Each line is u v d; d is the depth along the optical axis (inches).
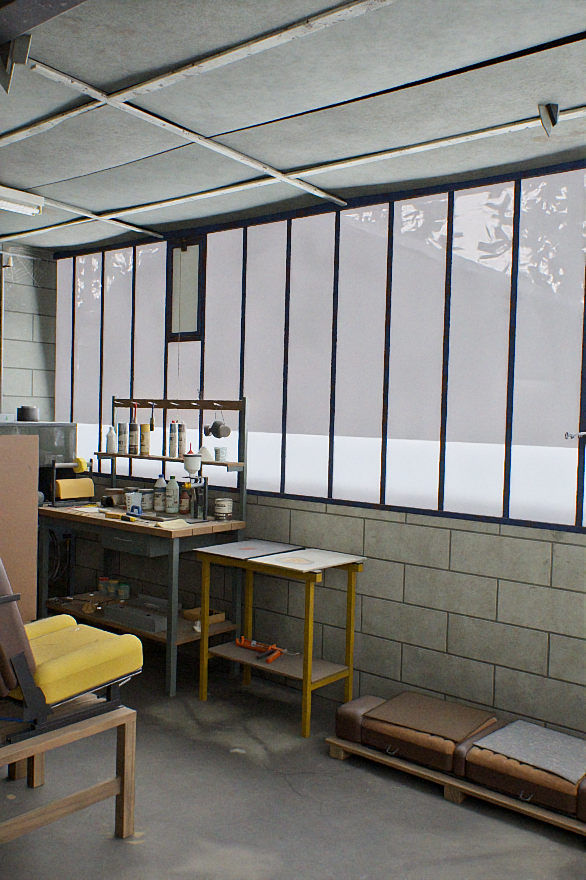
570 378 138.24
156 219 189.32
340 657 168.28
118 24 98.44
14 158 148.48
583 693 135.69
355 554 165.52
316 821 119.41
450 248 152.34
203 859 108.53
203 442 196.35
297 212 174.85
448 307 152.75
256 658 163.35
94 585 222.16
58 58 109.90
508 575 144.08
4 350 223.12
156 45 103.26
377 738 137.71
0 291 221.43
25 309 227.53
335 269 169.72
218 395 192.86
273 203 170.74
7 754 98.76
